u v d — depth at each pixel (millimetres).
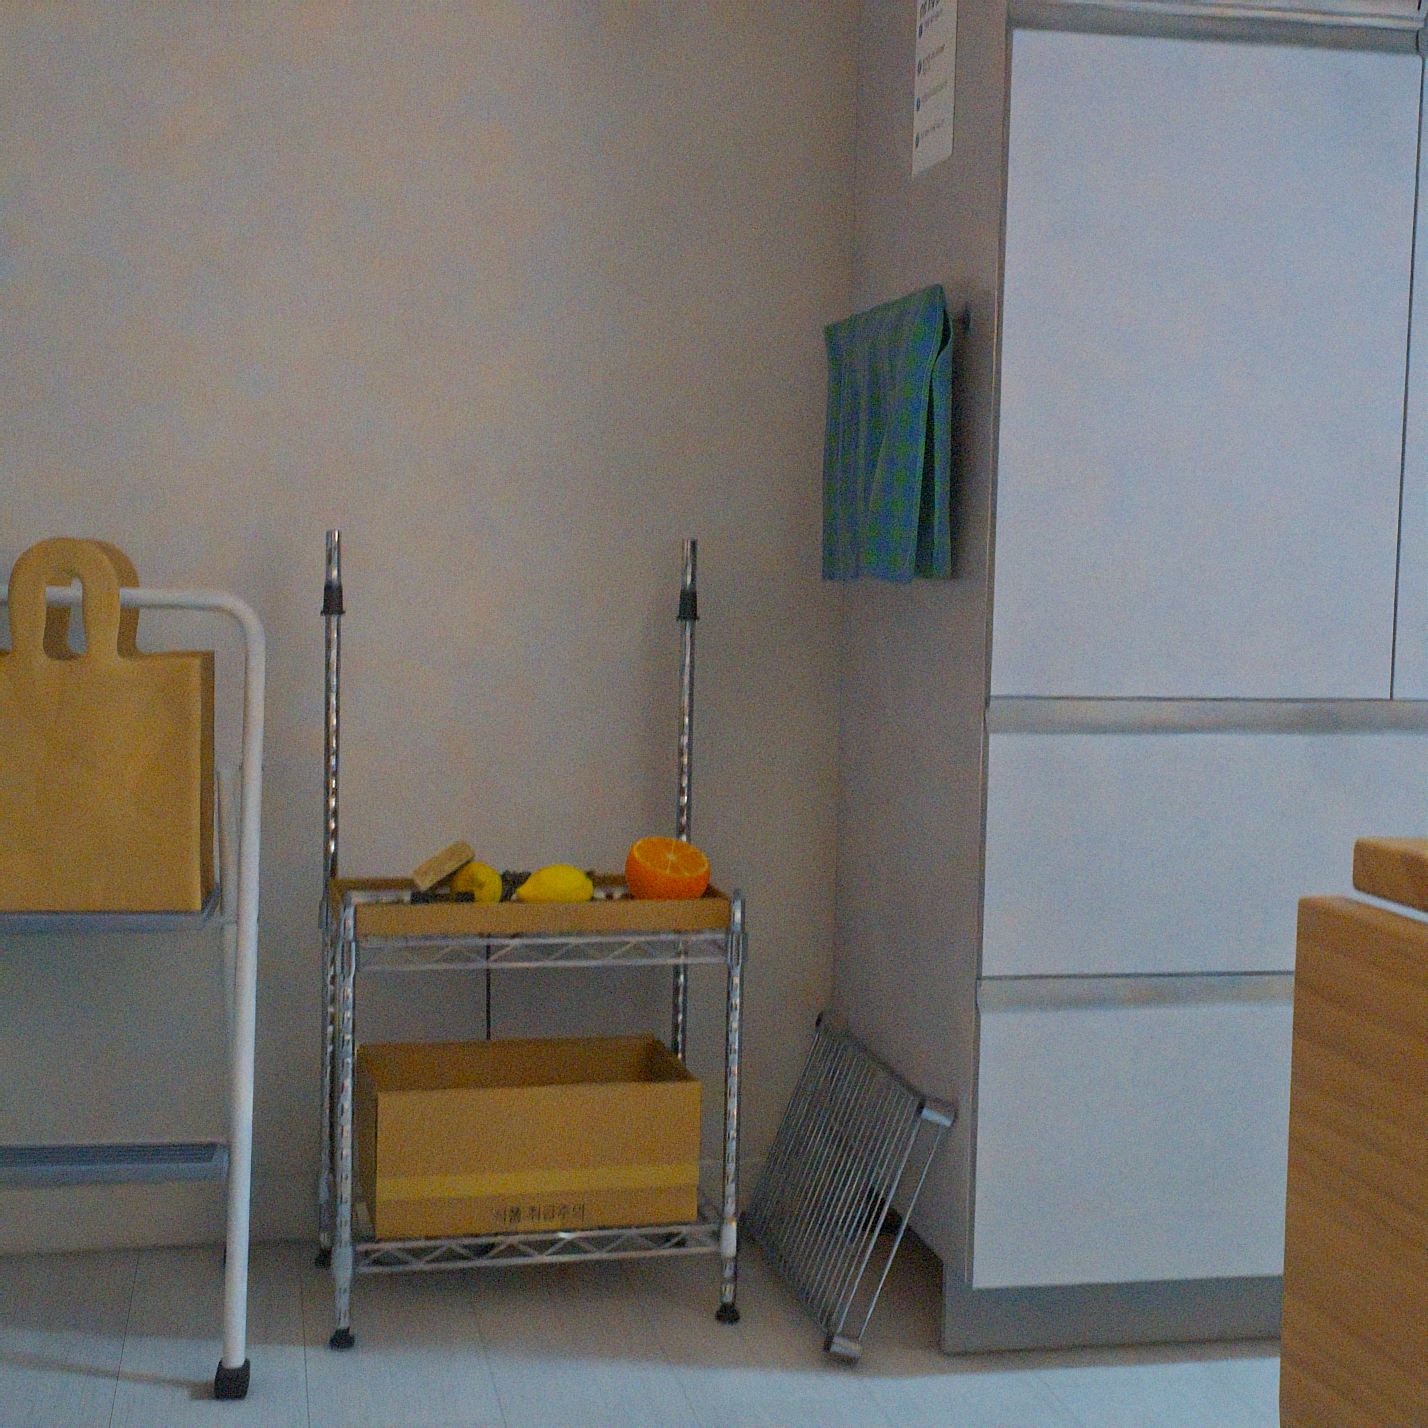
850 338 2520
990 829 2239
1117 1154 2296
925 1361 2342
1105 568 2243
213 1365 2289
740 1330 2421
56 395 2572
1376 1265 929
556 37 2659
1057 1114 2279
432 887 2441
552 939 2371
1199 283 2240
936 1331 2433
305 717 2660
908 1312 2491
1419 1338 895
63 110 2550
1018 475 2216
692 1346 2370
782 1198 2640
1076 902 2265
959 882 2317
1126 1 2200
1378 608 2309
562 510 2705
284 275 2615
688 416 2728
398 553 2668
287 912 2674
